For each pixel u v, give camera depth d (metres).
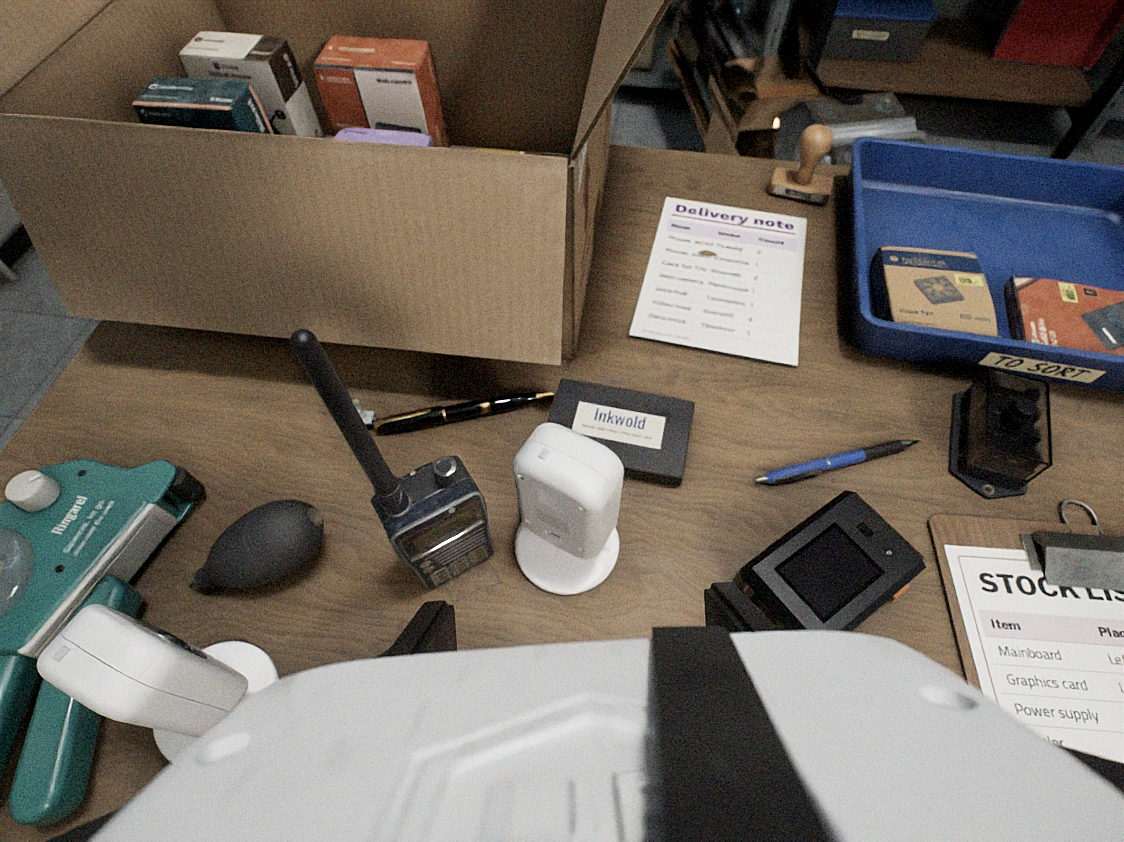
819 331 0.561
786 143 1.184
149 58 0.537
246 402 0.517
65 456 0.489
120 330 0.560
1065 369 0.506
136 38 0.521
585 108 0.396
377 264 0.430
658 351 0.548
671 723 0.060
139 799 0.062
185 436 0.499
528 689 0.076
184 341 0.553
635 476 0.477
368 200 0.403
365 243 0.421
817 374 0.534
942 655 0.408
